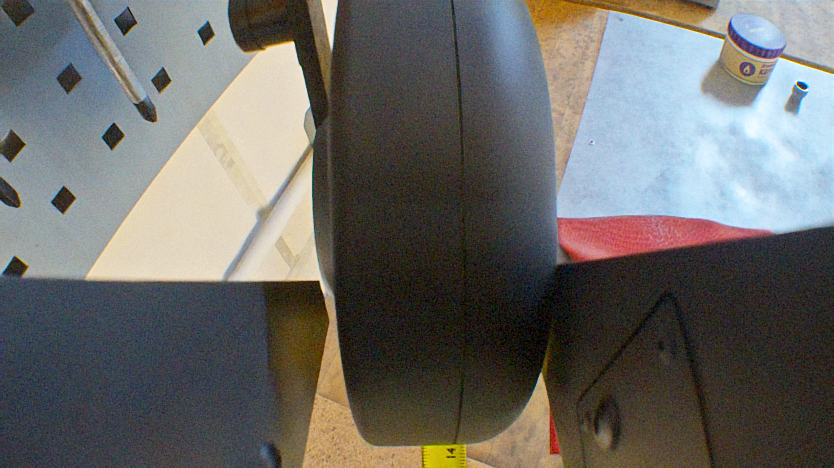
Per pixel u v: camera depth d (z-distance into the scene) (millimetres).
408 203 62
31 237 179
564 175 545
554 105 606
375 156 62
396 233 62
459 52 63
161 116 232
